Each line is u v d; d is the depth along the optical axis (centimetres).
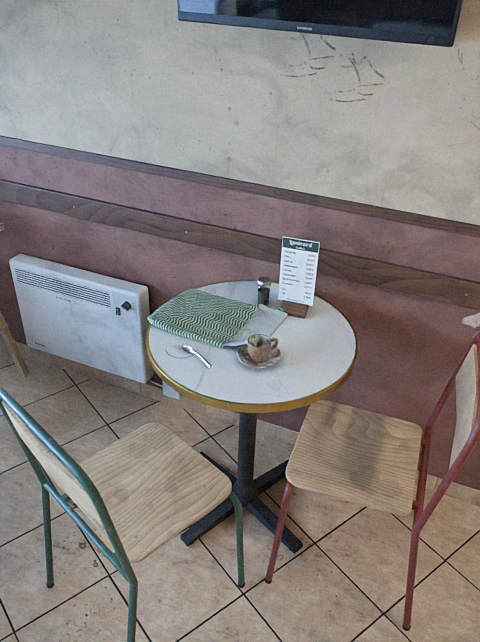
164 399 253.1
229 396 148.2
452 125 152.7
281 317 177.4
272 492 216.6
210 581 187.0
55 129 203.8
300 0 144.8
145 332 227.3
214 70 170.5
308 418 184.0
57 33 184.5
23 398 254.3
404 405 204.5
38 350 270.8
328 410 187.3
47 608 178.4
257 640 172.3
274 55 161.5
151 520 151.6
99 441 235.0
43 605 179.1
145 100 184.3
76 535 199.4
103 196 210.2
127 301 218.5
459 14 133.7
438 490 142.7
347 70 156.0
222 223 196.0
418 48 146.7
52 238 231.0
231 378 154.0
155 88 180.8
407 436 178.8
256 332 170.9
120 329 228.3
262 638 172.8
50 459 125.8
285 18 148.3
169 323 170.8
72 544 196.6
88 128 198.1
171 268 214.7
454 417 198.7
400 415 207.4
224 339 166.7
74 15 179.1
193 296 186.1
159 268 217.0
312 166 173.5
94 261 228.3
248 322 174.9
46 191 217.7
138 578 187.2
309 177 175.7
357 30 143.2
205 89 174.5
